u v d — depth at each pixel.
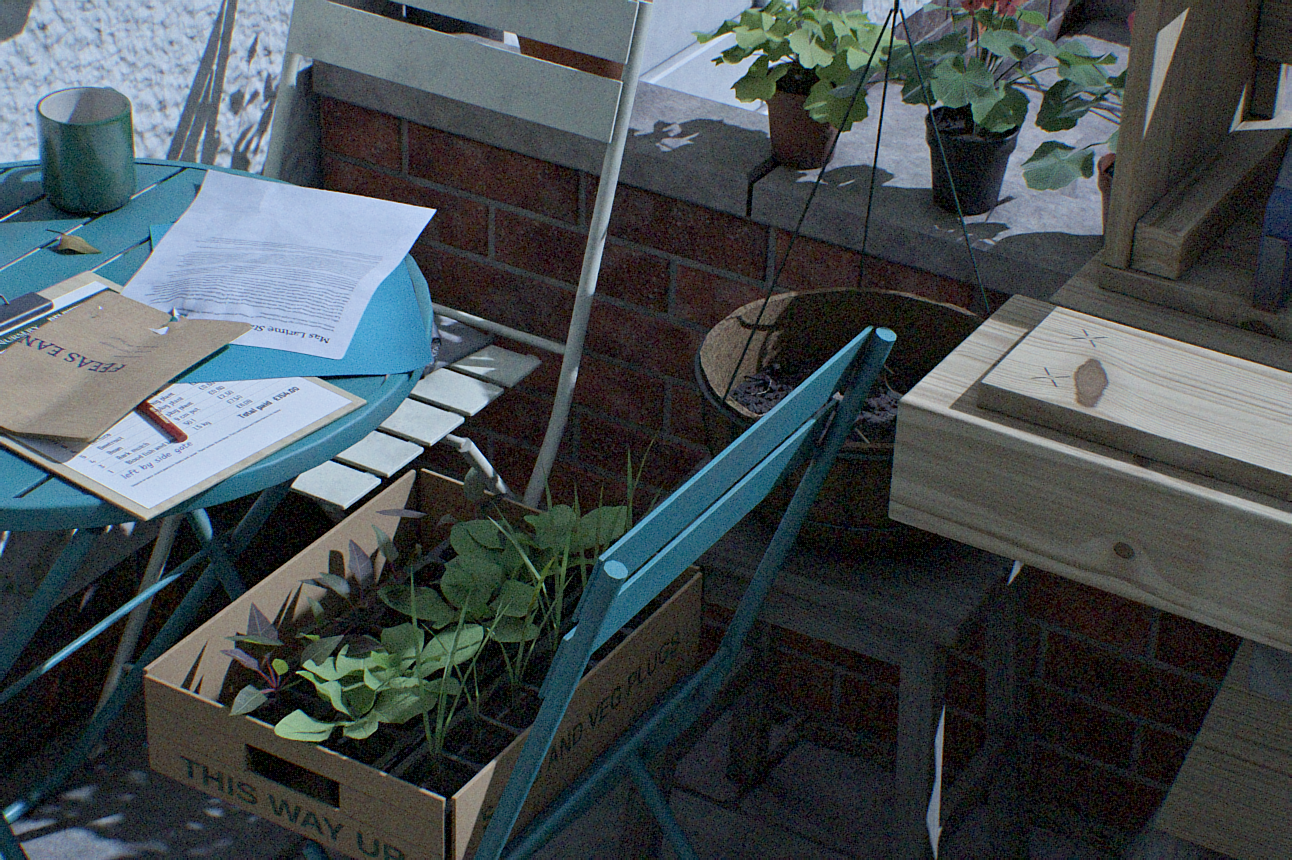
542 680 2.199
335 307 2.269
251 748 2.152
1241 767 2.049
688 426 2.951
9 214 2.439
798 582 2.455
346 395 2.173
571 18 2.692
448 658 2.020
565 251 2.937
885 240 2.705
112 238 2.400
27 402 2.133
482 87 2.748
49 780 2.862
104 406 2.108
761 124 2.870
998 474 1.962
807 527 2.434
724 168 2.776
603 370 2.979
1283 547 1.866
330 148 3.049
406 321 2.279
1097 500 1.928
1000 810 2.757
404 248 2.393
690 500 1.929
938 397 1.985
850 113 2.673
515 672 2.145
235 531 2.583
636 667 2.224
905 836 2.530
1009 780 2.730
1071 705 2.841
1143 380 1.976
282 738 2.079
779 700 3.053
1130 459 1.920
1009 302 2.115
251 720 2.089
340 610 2.365
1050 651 2.826
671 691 2.293
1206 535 1.893
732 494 2.035
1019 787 2.736
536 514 2.358
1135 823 2.862
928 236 2.677
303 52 2.845
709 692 2.350
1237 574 1.894
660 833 2.700
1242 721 2.031
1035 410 1.952
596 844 2.834
